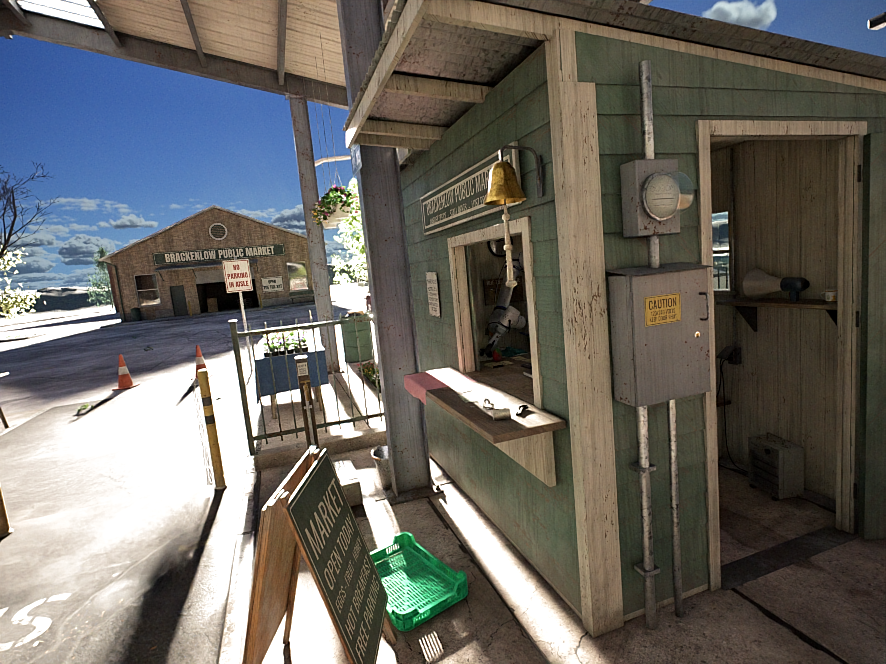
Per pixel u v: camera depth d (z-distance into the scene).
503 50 1.978
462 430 3.267
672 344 1.840
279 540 1.797
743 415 3.387
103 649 2.226
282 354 5.765
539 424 1.977
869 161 2.229
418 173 3.435
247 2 5.871
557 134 1.787
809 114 2.167
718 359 3.521
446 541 2.838
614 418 1.971
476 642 2.053
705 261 2.032
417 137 2.903
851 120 2.271
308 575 2.638
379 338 3.269
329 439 4.468
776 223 2.991
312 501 1.752
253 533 3.148
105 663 2.139
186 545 3.078
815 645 1.874
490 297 4.469
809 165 2.767
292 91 7.784
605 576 2.006
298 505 1.637
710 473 2.149
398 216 3.304
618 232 1.898
